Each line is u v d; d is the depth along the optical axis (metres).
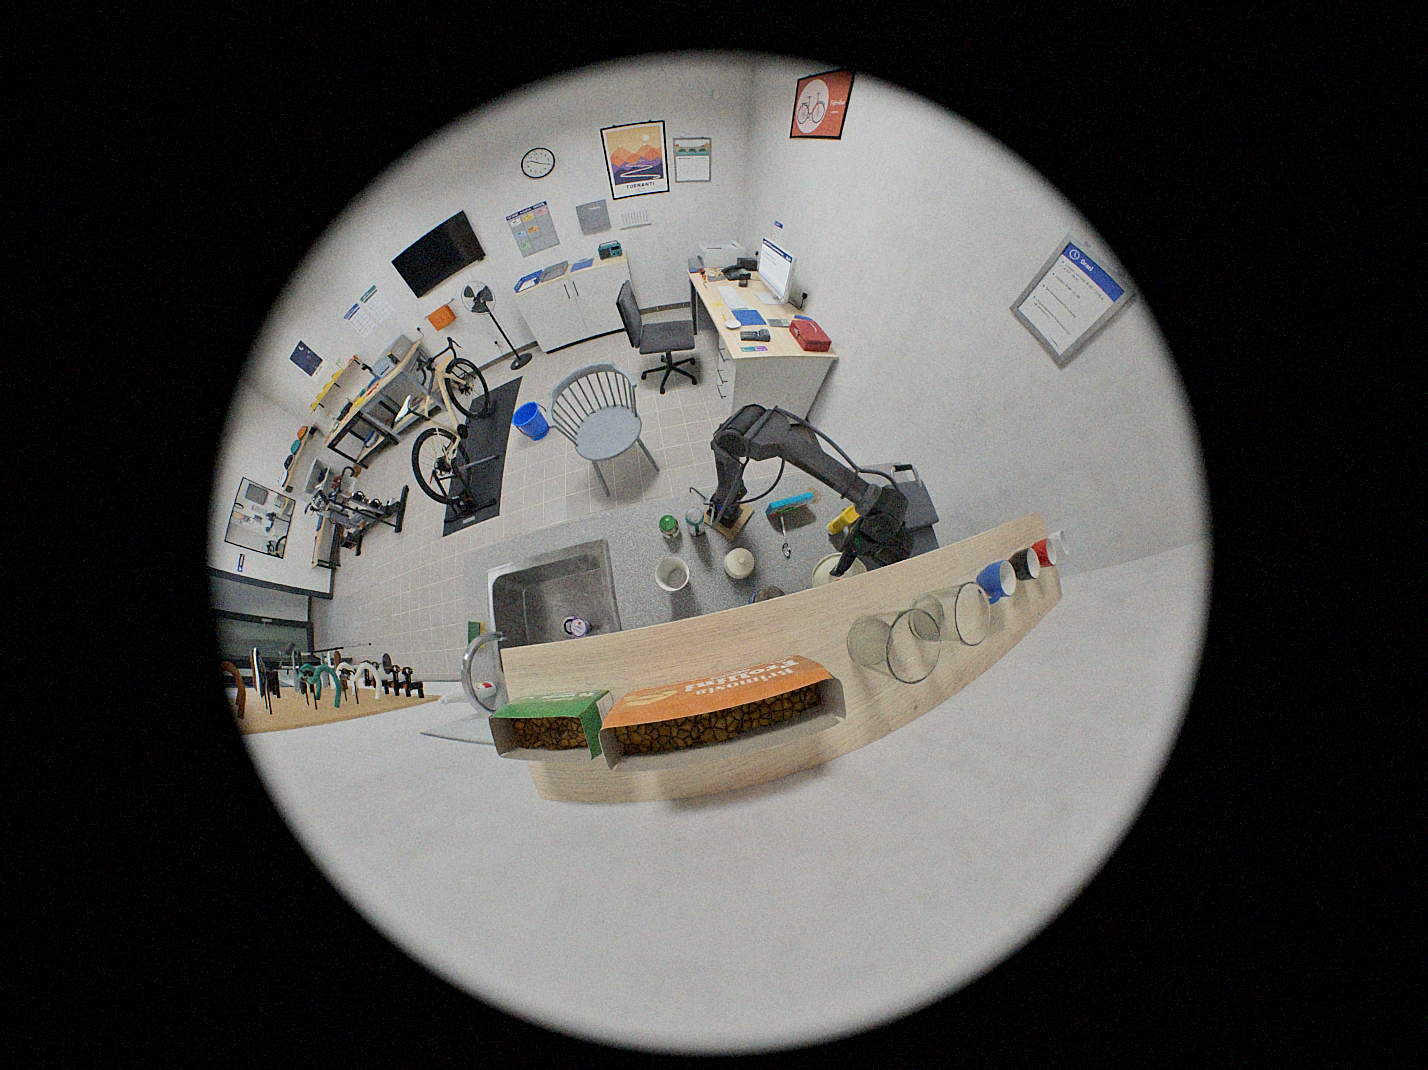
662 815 0.220
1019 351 0.343
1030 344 0.295
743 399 1.576
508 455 1.927
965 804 0.103
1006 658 0.274
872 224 0.527
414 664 1.452
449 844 0.103
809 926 0.061
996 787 0.097
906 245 0.475
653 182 0.933
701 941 0.061
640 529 0.815
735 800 0.234
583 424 1.466
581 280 1.567
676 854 0.156
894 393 0.985
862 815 0.154
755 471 1.868
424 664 1.462
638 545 0.803
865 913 0.057
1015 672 0.226
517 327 1.992
